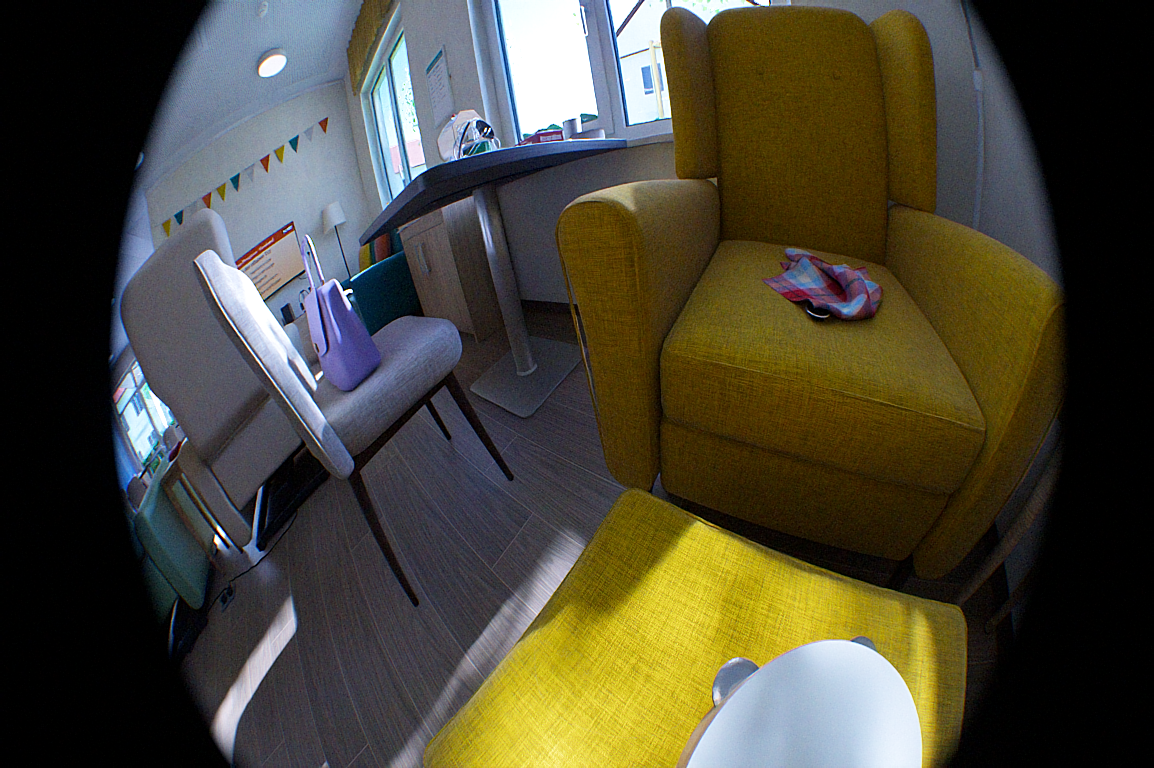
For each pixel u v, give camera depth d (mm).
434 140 1744
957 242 172
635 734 135
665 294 414
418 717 338
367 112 2304
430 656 456
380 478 941
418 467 965
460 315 1691
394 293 1934
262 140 1474
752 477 382
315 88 1899
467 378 1406
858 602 142
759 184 649
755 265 526
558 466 874
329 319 413
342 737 233
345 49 1738
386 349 590
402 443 1094
